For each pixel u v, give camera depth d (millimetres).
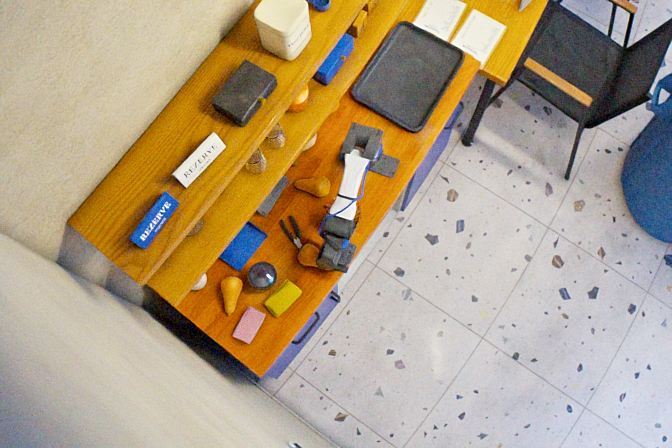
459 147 2653
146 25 1266
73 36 1121
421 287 2423
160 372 1105
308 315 1745
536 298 2197
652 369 1819
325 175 1942
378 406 2243
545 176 2425
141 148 1452
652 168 1922
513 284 2268
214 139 1356
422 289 2418
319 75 1675
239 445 941
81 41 1144
